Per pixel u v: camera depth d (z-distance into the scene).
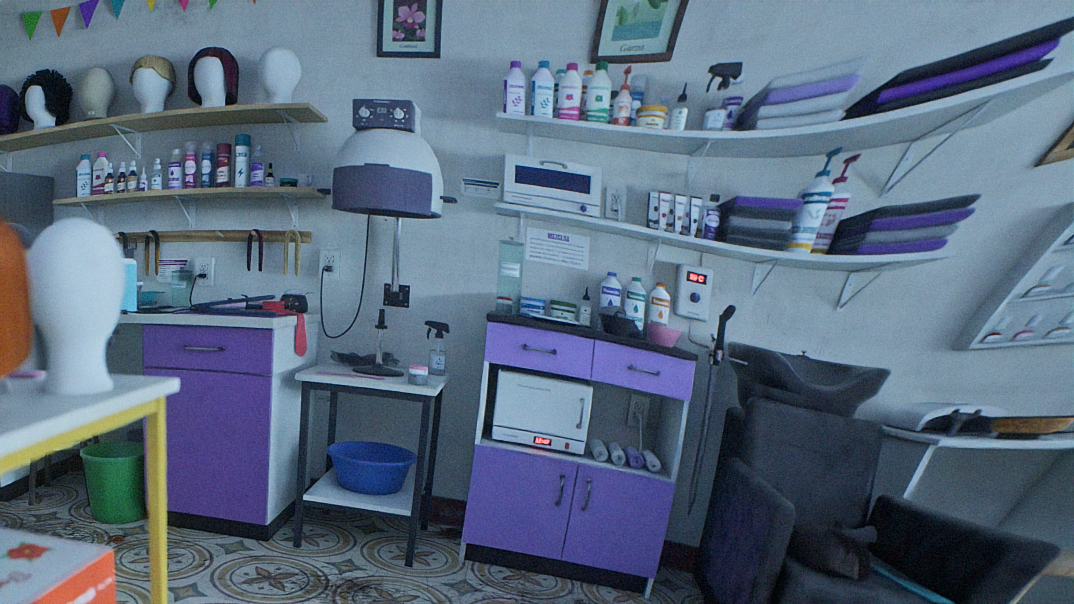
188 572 2.312
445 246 2.344
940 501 1.929
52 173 2.731
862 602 1.291
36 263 0.928
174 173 2.456
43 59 2.483
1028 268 1.656
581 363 1.999
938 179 1.669
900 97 1.505
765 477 1.726
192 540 2.569
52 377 1.048
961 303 1.747
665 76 1.774
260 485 2.424
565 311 2.179
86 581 1.169
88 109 2.372
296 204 2.461
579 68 1.854
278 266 2.605
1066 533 1.734
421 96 2.100
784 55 1.668
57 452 2.809
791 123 1.568
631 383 1.958
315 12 2.067
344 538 2.625
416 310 2.493
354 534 2.666
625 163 1.941
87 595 1.180
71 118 2.582
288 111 2.127
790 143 1.634
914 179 1.680
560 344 2.001
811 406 1.676
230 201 2.548
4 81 2.585
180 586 2.216
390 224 2.380
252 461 2.397
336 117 2.250
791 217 1.651
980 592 1.238
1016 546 1.191
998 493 1.869
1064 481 1.771
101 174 2.567
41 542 1.248
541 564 2.374
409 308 2.499
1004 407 1.810
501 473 2.253
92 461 2.582
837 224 1.707
